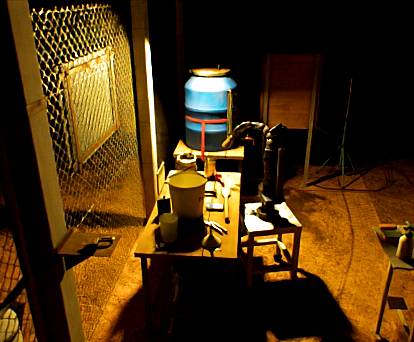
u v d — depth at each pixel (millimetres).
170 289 2759
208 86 3587
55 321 1871
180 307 2600
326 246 3582
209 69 3689
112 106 2896
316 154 5612
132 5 3132
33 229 1672
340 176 4933
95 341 2631
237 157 3717
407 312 2835
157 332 2656
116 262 3090
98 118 2627
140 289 3087
